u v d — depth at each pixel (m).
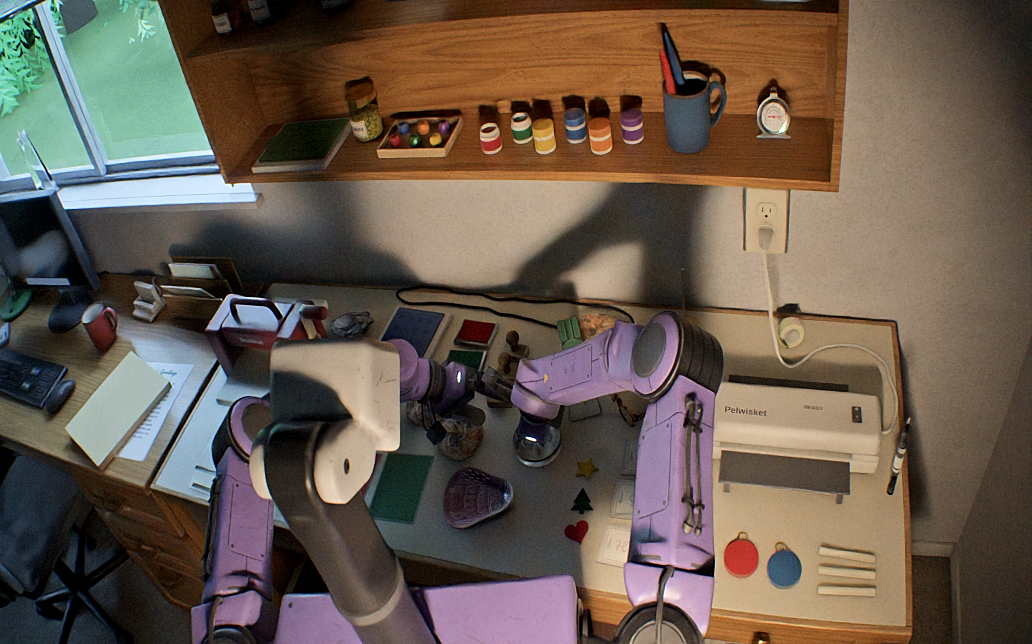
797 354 1.434
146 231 2.024
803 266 1.443
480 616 0.715
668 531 0.735
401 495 1.400
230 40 1.324
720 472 1.256
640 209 1.486
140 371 1.788
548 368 1.090
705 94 1.148
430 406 1.262
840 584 1.103
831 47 1.050
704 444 0.795
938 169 1.212
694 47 1.211
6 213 1.856
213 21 1.391
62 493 2.003
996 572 1.420
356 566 0.550
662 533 0.742
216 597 0.795
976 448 1.576
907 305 1.412
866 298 1.437
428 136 1.398
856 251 1.380
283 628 0.742
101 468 1.606
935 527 1.786
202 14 1.356
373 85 1.455
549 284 1.684
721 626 1.198
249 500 0.899
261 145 1.543
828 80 1.118
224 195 1.814
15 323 2.156
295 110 1.551
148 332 1.935
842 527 1.168
